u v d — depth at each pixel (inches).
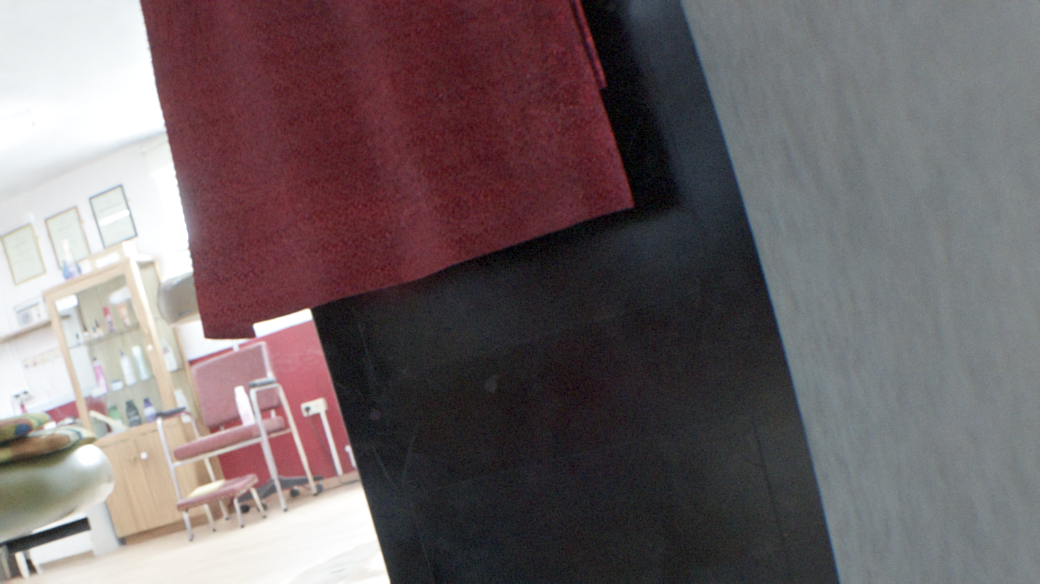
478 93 27.90
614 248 29.61
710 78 24.01
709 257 28.41
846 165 15.63
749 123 21.50
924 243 13.20
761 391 28.56
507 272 31.38
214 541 222.83
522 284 31.24
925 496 16.43
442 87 27.89
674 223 28.59
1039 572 12.09
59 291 276.61
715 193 27.89
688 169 28.10
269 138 30.16
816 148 17.02
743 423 28.95
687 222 28.40
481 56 27.63
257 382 240.52
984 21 9.30
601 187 26.66
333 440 274.29
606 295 30.06
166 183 280.19
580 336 30.82
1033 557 12.19
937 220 12.45
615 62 28.27
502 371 32.29
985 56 9.55
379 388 34.50
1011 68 9.08
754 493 29.23
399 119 28.11
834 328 19.61
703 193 28.06
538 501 32.60
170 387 272.07
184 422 274.24
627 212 29.17
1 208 293.61
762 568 29.59
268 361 256.89
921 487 16.53
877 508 19.98
